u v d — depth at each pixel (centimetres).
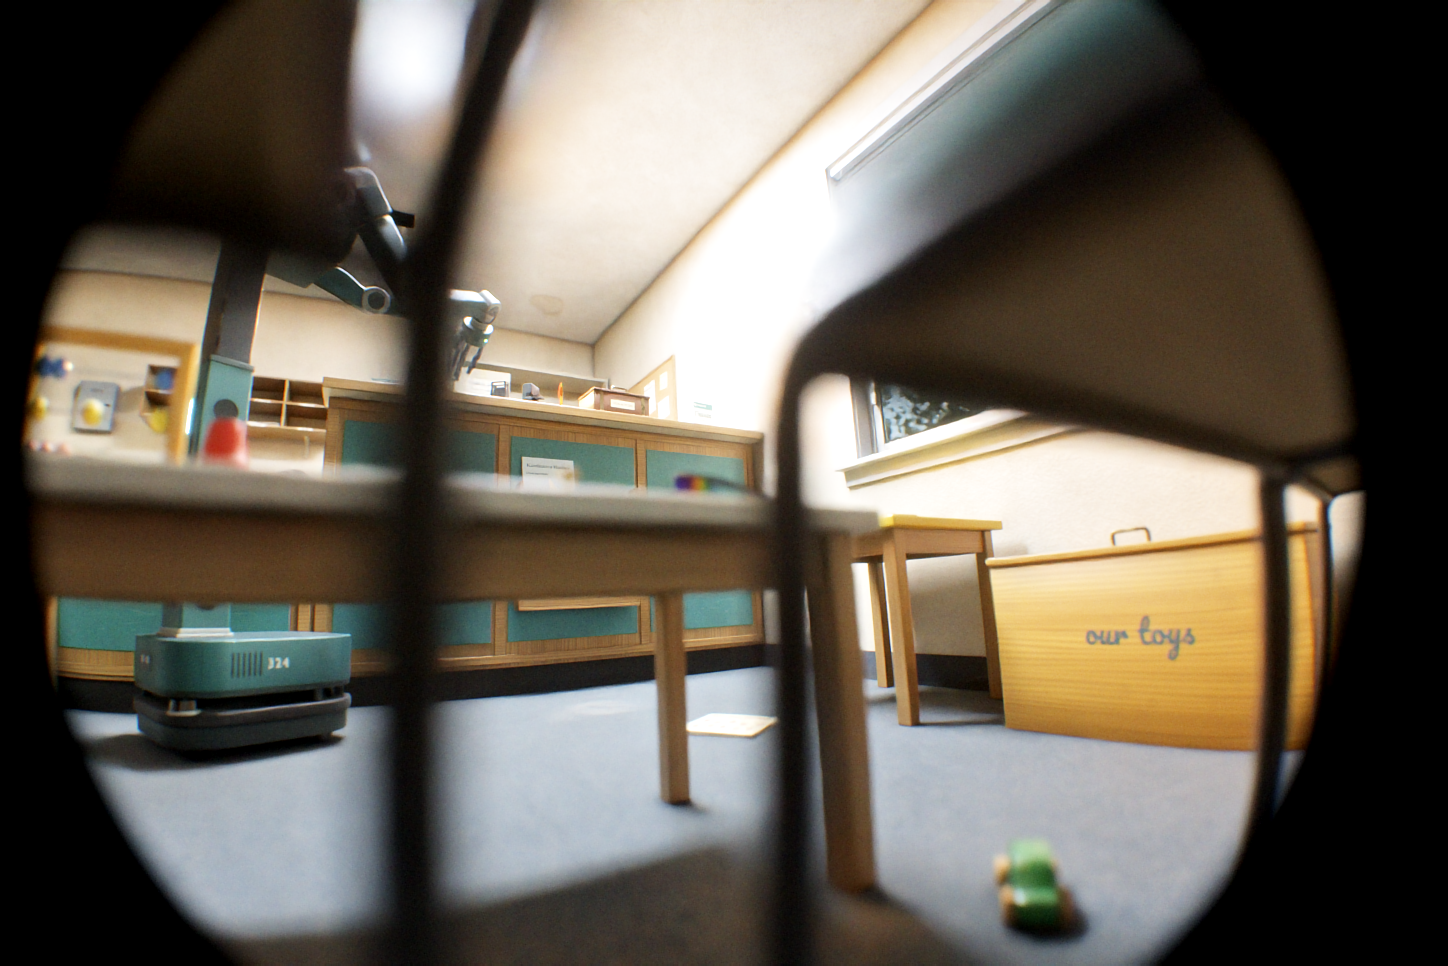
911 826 76.0
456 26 6.7
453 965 10.3
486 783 103.5
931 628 190.0
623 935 53.0
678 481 75.9
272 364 366.5
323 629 179.5
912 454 199.9
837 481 232.4
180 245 8.6
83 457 30.3
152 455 320.9
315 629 178.3
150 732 109.6
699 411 267.8
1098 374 20.6
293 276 9.7
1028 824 71.9
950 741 118.0
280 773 104.8
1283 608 37.4
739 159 285.6
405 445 10.9
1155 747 96.0
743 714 159.9
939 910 53.7
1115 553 106.7
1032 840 66.9
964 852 66.2
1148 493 135.9
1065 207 10.2
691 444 265.1
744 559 60.3
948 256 12.2
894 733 128.9
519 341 459.8
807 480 16.9
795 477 16.8
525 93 7.5
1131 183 9.4
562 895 61.4
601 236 344.6
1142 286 14.1
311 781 101.0
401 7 7.9
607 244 352.9
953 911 53.1
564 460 232.7
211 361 127.6
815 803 15.8
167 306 337.3
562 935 53.0
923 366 18.9
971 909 53.0
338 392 191.3
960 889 57.4
